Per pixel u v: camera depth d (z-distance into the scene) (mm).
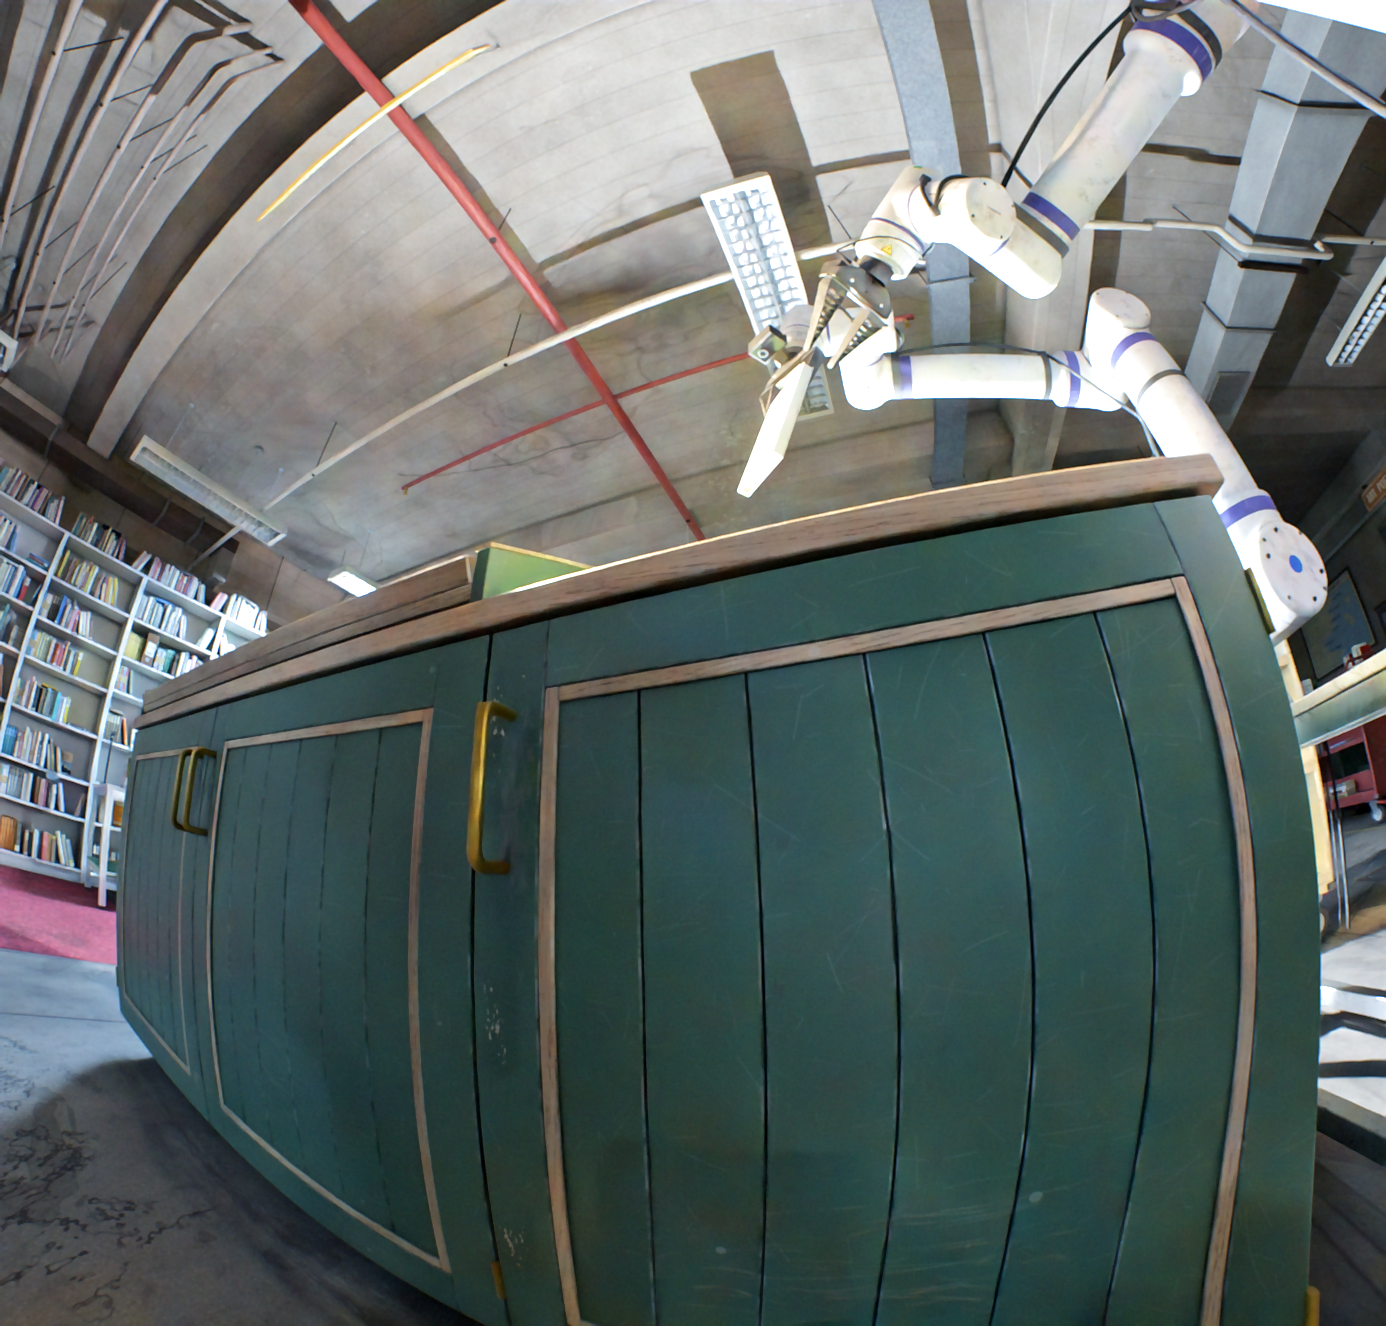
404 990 370
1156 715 242
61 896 1467
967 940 248
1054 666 280
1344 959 466
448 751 431
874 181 1778
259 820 527
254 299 2041
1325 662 3303
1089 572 282
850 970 267
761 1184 227
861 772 307
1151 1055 170
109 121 707
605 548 4176
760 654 355
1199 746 222
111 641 2706
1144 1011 184
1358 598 2595
